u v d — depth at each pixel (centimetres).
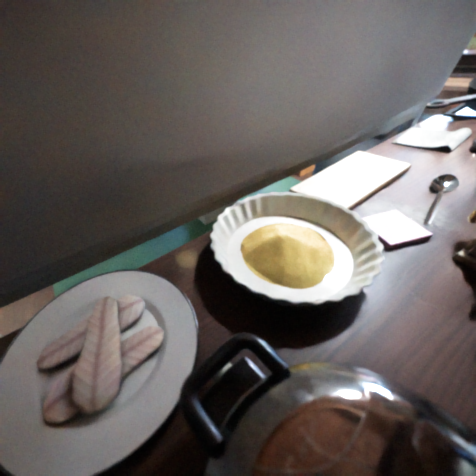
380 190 50.1
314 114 69.2
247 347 21.6
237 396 21.9
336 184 50.5
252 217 45.9
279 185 181.3
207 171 60.4
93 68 37.1
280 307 33.0
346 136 85.4
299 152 75.7
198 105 49.2
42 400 26.4
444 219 42.1
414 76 85.4
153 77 42.0
